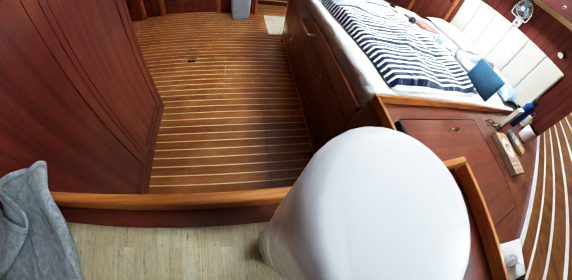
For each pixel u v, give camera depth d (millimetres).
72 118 381
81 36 376
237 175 1034
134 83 766
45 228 115
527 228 415
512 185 550
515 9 973
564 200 325
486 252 211
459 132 633
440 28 1533
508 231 420
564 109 729
